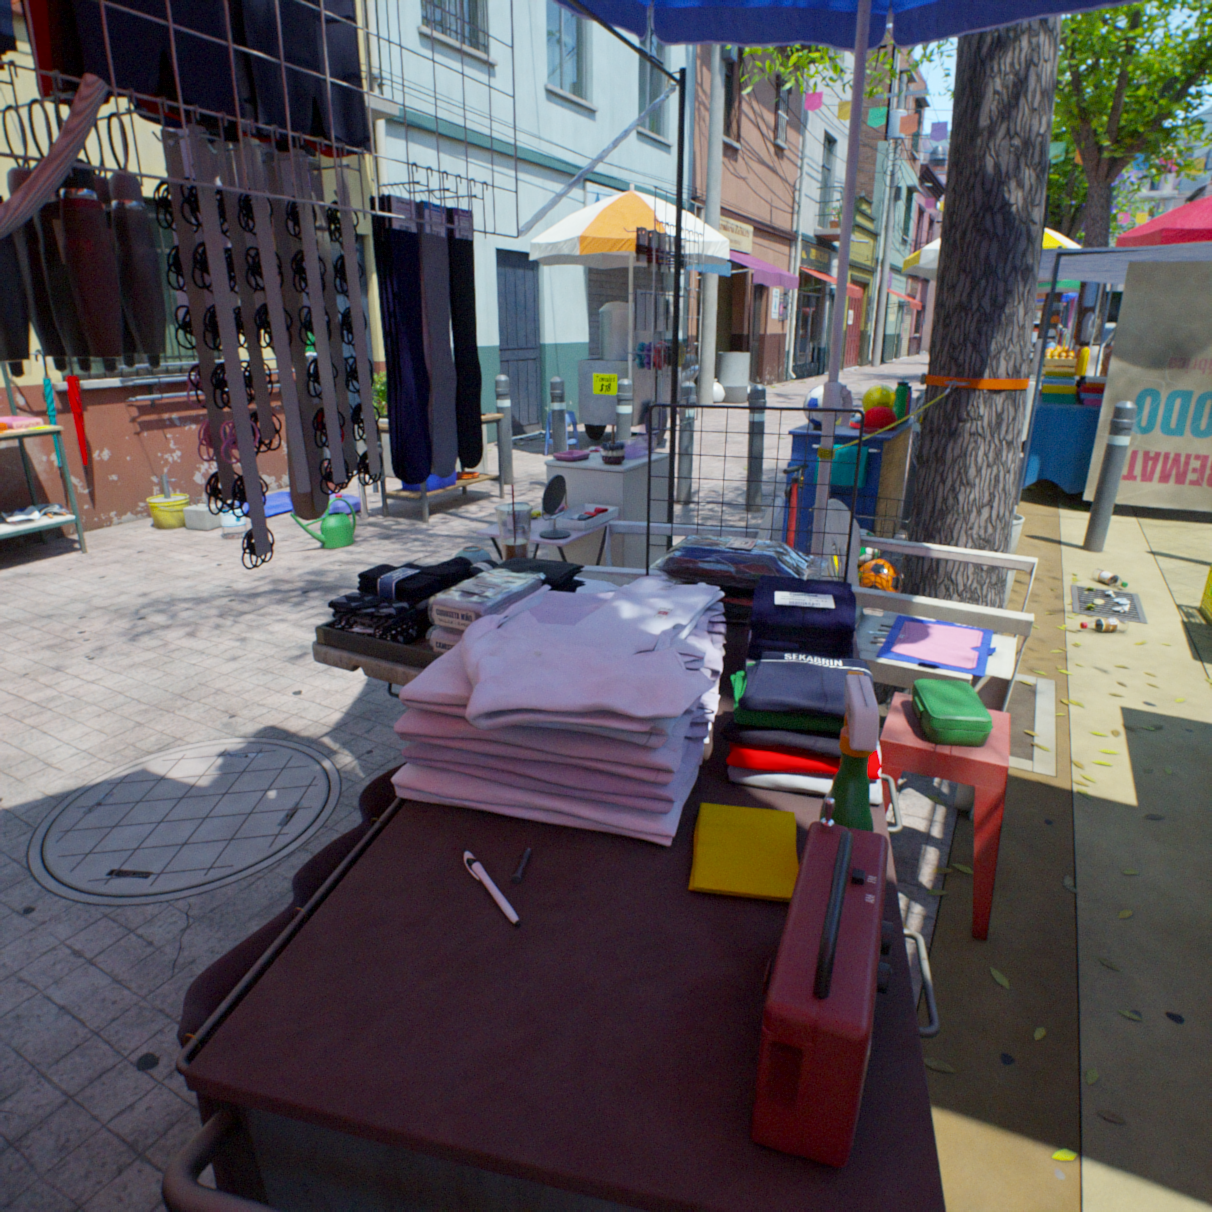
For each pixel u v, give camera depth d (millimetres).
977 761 1675
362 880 833
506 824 929
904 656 2241
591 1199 561
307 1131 616
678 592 1384
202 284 1238
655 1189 529
